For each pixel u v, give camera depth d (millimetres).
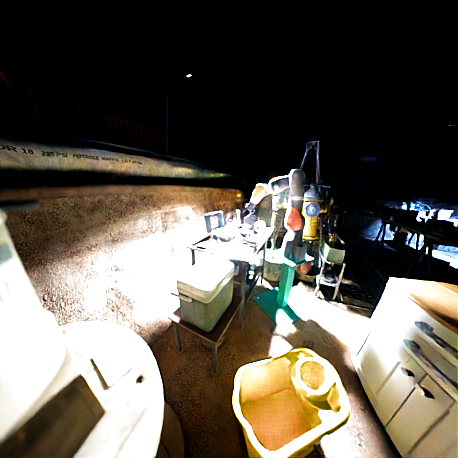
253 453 416
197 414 661
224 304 995
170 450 519
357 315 1354
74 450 243
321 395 468
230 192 3384
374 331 789
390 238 3778
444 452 463
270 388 733
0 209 172
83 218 1014
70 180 1512
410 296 587
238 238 1554
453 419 439
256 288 1888
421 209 3890
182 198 2033
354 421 616
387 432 593
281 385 754
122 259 1301
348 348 1021
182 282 835
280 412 659
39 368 200
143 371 389
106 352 423
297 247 1311
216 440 565
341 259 1514
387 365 622
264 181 8334
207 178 2993
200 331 859
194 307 836
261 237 1601
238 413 447
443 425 457
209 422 628
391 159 5142
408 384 525
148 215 1555
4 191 615
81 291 922
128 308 1125
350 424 607
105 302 1043
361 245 3399
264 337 1202
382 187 8002
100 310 990
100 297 1023
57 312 757
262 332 1253
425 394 465
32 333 202
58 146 971
